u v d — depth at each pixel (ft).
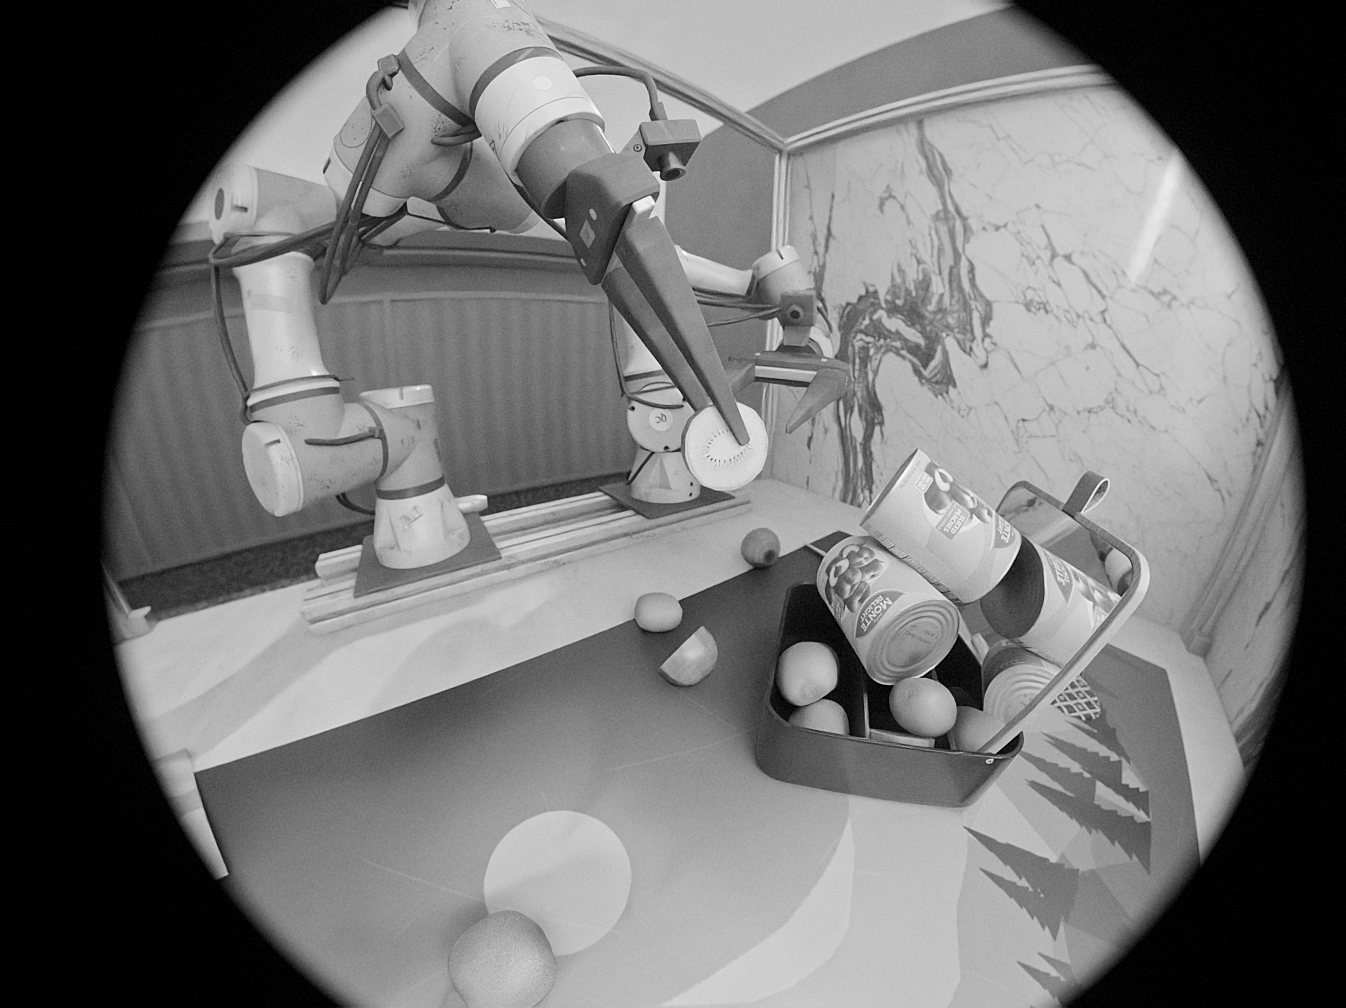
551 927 0.462
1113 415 1.304
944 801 0.654
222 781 0.484
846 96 3.367
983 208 1.471
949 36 2.208
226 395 5.406
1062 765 0.720
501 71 0.373
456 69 0.369
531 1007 0.337
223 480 5.822
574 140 0.462
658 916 0.504
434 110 0.424
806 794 0.749
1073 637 0.512
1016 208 1.348
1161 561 1.223
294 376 0.752
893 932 0.457
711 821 0.690
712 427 0.738
